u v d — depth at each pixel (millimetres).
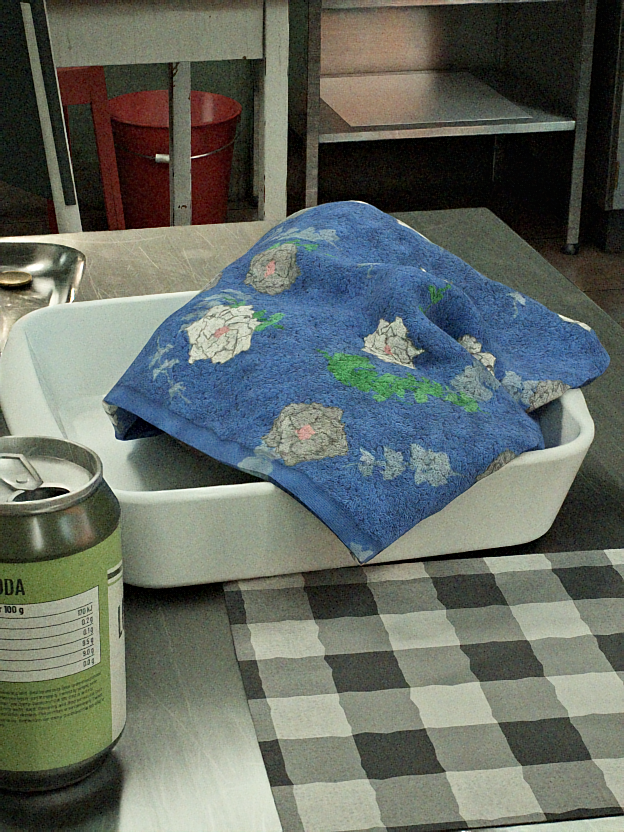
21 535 609
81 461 651
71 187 1639
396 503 757
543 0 3322
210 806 651
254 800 654
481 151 3897
